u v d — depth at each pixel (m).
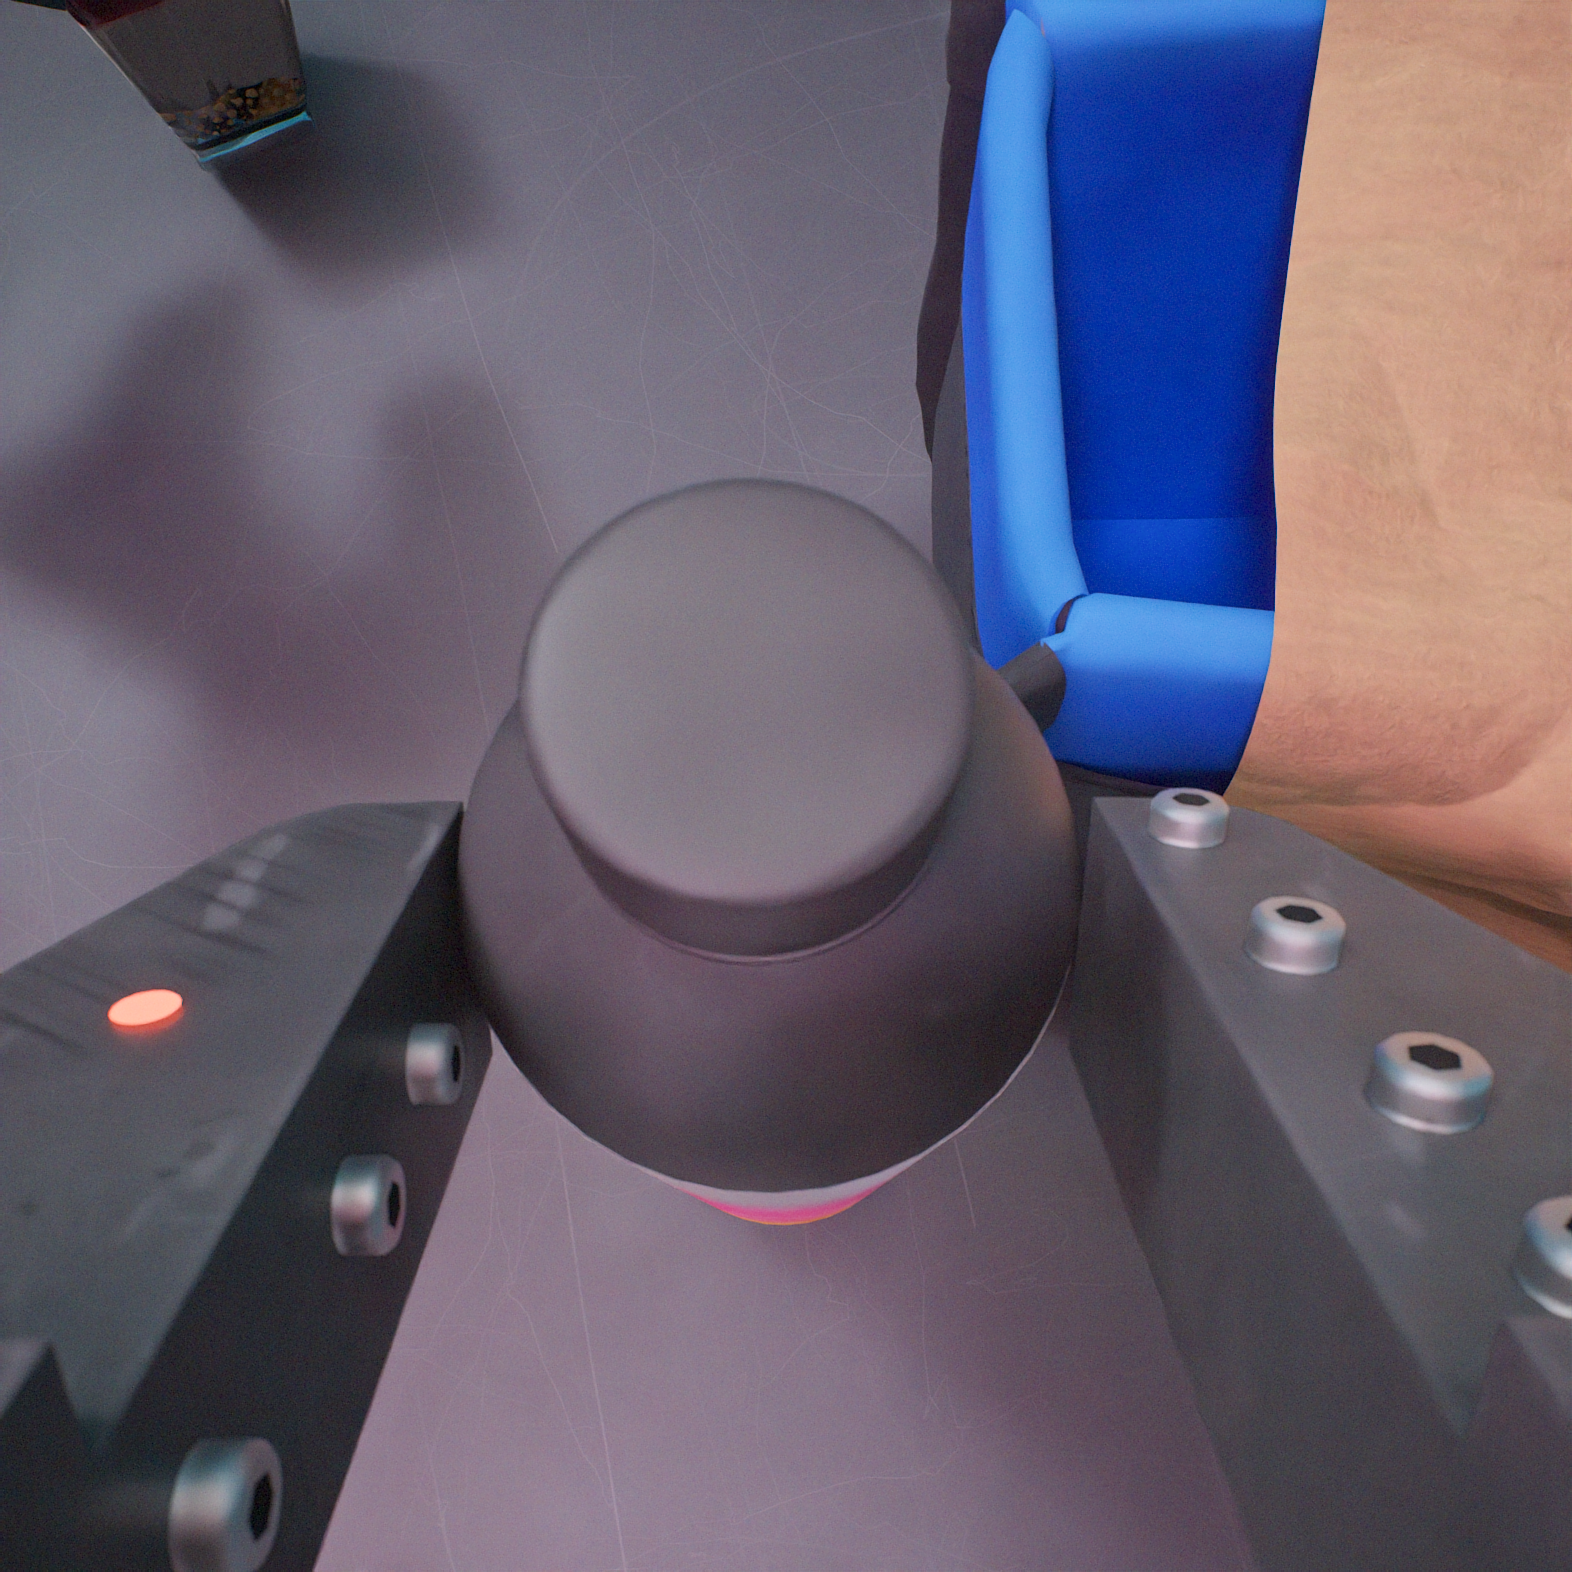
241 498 0.307
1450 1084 0.073
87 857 0.289
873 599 0.076
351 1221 0.082
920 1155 0.113
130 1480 0.056
